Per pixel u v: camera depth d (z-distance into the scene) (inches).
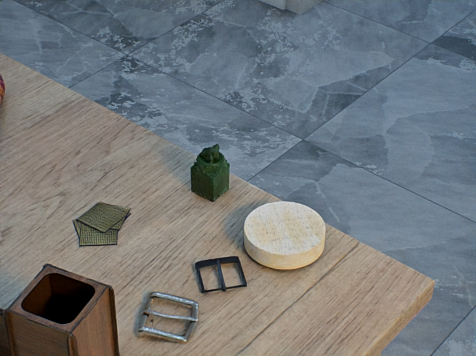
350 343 37.90
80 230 42.69
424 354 75.71
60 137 48.03
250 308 39.28
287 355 37.41
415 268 83.05
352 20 115.18
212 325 38.56
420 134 97.84
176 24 114.15
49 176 45.68
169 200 44.41
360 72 106.53
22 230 42.77
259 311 39.16
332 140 96.95
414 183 91.85
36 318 33.65
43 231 42.73
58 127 48.67
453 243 85.50
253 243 40.76
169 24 114.13
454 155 95.23
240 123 99.05
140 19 114.97
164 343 37.82
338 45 110.83
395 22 114.90
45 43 110.66
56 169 46.09
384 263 41.35
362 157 94.87
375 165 93.92
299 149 95.77
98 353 35.60
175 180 45.52
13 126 48.71
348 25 114.28
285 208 42.48
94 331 34.77
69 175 45.75
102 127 48.70
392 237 86.03
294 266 40.65
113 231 42.66
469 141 97.00
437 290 81.06
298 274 40.80
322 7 117.52
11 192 44.76
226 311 39.15
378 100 102.41
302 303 39.52
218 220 43.38
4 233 42.61
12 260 41.31
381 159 94.65
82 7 117.06
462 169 93.55
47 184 45.22
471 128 98.70
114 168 46.18
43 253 41.66
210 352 37.49
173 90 103.55
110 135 48.19
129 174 45.84
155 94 102.94
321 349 37.65
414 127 98.75
